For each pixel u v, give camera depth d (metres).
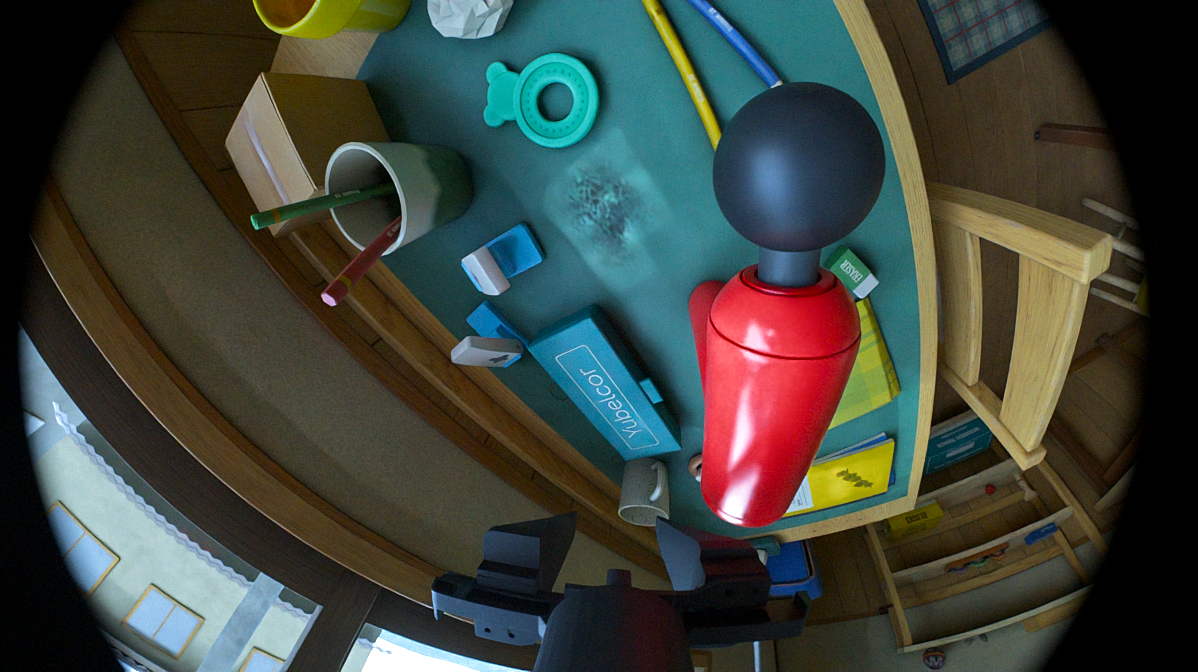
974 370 0.293
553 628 0.081
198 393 0.160
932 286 0.201
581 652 0.064
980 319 0.253
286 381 0.235
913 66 0.454
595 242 0.259
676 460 0.428
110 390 0.111
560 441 0.458
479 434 0.400
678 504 0.512
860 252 0.207
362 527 0.231
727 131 0.069
